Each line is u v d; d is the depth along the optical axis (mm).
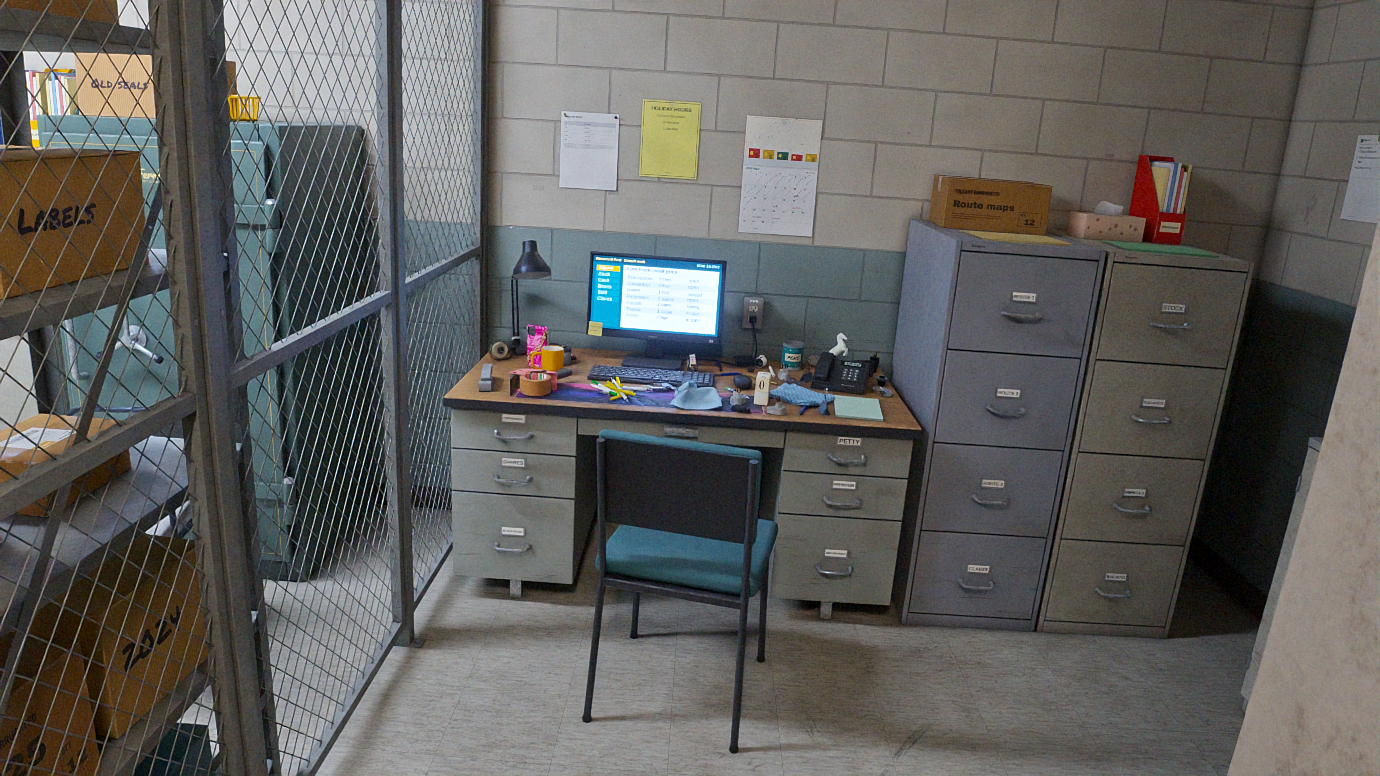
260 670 2036
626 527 2623
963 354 2860
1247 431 3451
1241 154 3319
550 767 2324
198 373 1513
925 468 2970
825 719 2591
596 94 3331
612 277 3314
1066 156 3342
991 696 2742
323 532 3269
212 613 1628
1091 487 2972
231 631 1676
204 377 1533
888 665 2879
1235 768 567
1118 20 3204
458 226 3481
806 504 2966
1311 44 3174
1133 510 2945
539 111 3354
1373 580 461
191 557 1729
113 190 1489
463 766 2304
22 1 1228
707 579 2383
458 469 2967
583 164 3399
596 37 3276
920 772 2389
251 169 2719
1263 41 3205
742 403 2981
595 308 3341
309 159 2940
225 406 1594
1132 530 3010
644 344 3590
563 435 2923
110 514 1515
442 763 2309
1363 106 2892
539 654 2821
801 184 3397
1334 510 496
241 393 1702
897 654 2944
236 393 1851
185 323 1477
